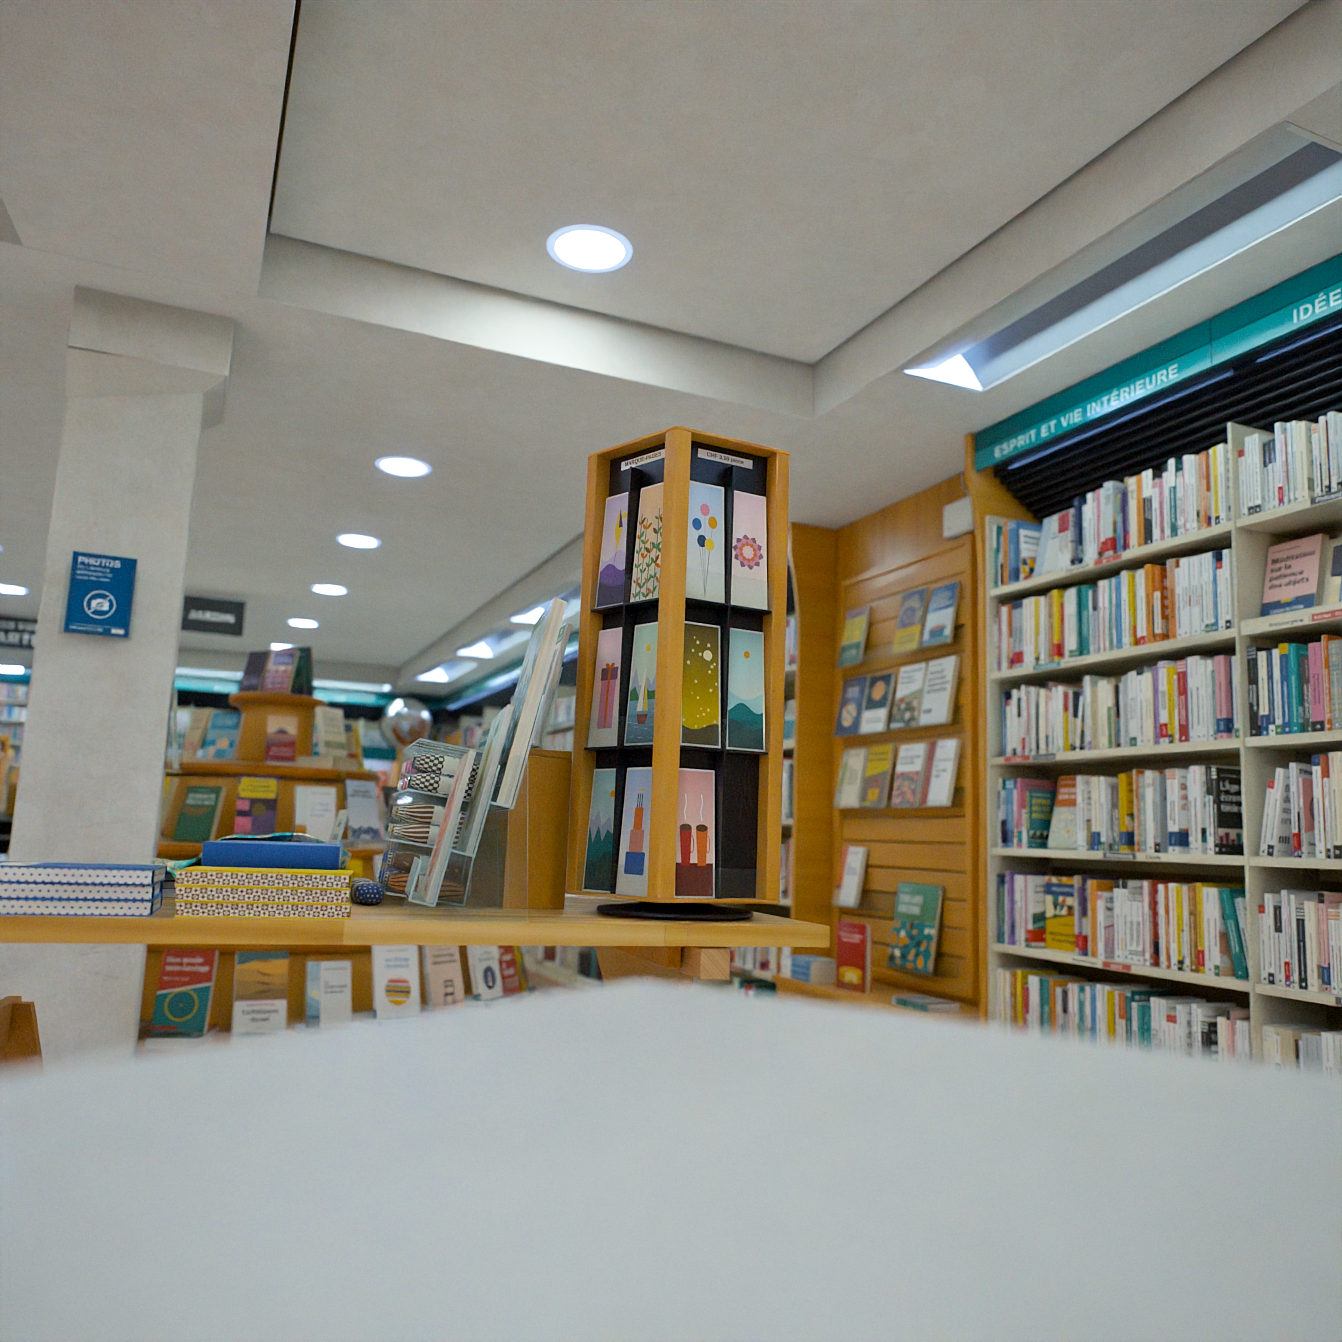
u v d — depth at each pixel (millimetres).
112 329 2794
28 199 2393
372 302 2924
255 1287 168
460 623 8057
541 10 2024
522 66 2174
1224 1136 282
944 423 3455
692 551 1641
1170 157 2212
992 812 3367
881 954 4034
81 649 2736
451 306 3014
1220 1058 392
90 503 2784
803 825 4416
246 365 3218
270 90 2007
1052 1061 374
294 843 1637
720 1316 164
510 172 2525
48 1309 157
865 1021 444
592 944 1472
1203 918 2654
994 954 3306
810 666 4519
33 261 2660
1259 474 2621
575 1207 209
